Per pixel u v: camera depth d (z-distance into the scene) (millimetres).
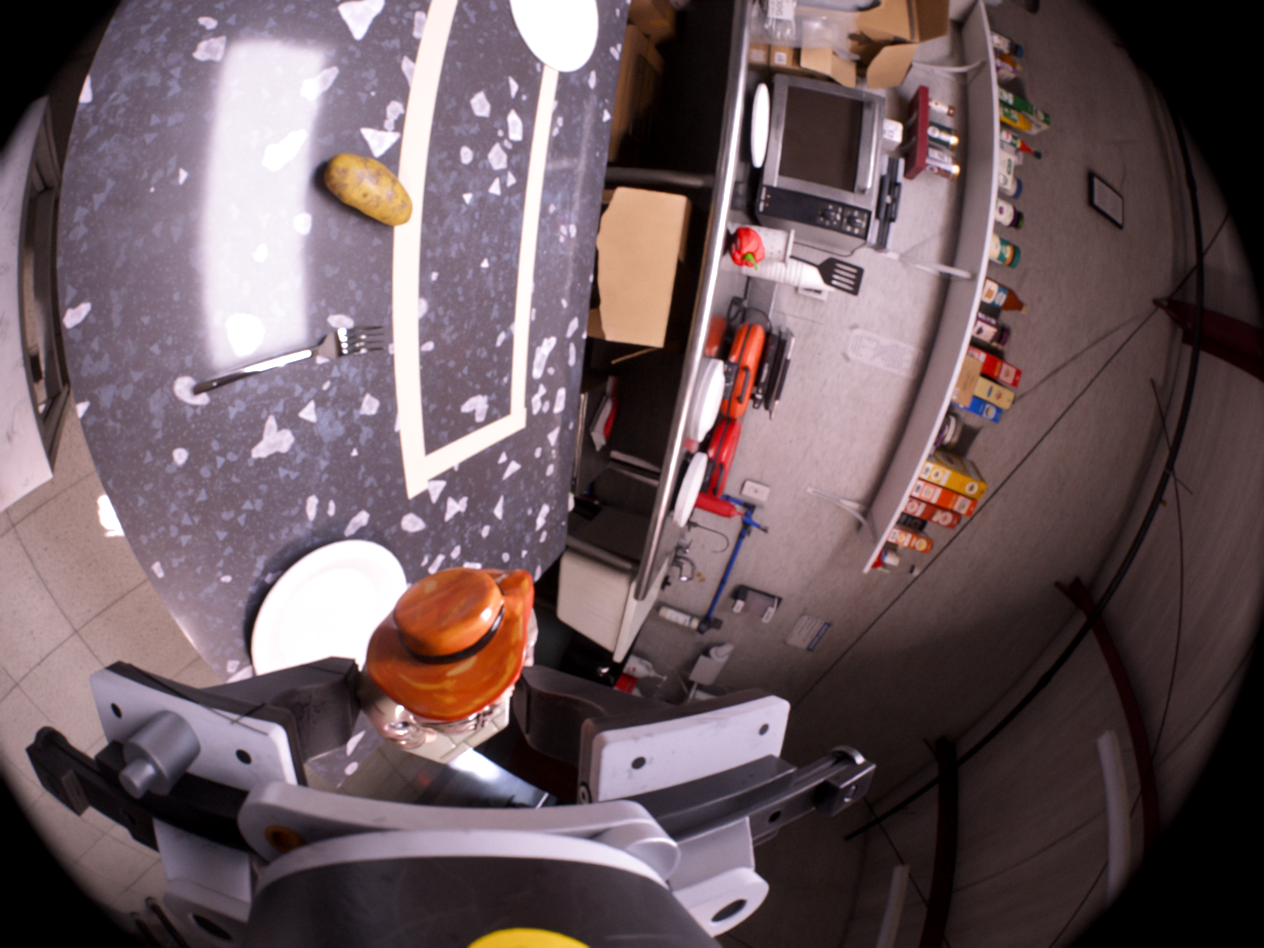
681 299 1229
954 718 1723
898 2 421
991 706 1562
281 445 293
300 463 317
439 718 70
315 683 78
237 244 194
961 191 911
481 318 491
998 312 1029
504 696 85
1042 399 1034
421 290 387
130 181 89
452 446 522
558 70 397
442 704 72
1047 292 869
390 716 93
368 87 215
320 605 370
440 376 461
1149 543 649
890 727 1976
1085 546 1050
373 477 410
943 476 1148
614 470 2105
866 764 64
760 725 69
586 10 344
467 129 336
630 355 1006
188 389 197
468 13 238
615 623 1622
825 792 61
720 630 2239
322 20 134
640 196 785
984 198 750
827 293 1328
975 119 678
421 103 271
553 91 413
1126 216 437
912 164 885
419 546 514
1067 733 781
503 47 304
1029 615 1311
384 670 75
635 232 828
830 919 1438
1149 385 637
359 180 240
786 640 2065
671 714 69
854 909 1446
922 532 1333
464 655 77
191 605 222
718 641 2281
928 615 1619
